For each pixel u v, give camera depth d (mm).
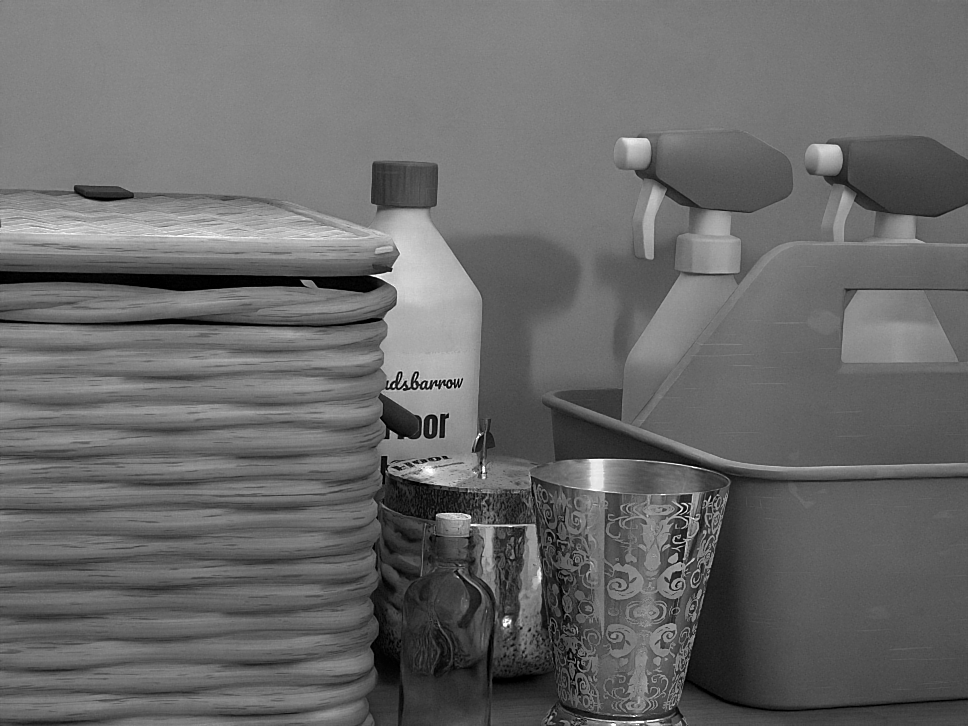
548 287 1432
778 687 1107
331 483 991
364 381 997
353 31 1374
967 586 1129
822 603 1102
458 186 1406
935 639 1130
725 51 1449
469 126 1404
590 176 1432
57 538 958
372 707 1089
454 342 1231
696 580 1025
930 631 1128
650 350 1254
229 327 967
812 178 1478
